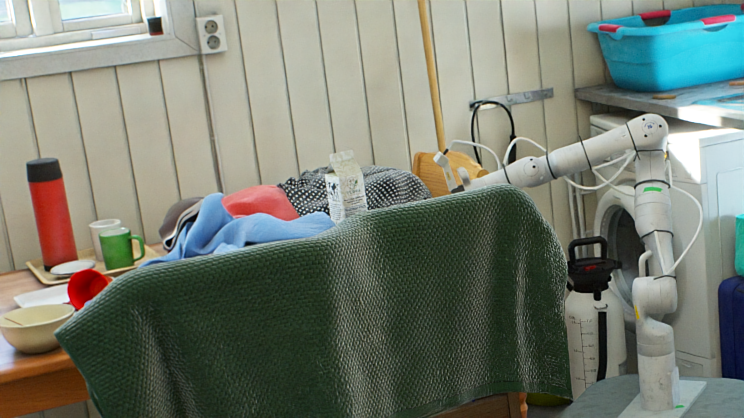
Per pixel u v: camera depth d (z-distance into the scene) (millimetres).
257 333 2897
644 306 3546
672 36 4392
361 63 4306
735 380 3813
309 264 2917
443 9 4392
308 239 2933
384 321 3107
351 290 3006
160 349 2840
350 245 3004
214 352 2859
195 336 2831
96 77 3940
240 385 2898
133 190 4059
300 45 4199
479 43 4475
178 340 2821
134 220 4075
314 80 4242
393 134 4402
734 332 4208
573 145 3663
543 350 3403
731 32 4502
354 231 3040
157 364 2830
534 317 3375
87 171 3987
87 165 3984
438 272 3190
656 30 4334
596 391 3817
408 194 3883
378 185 3828
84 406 4126
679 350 4406
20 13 3928
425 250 3164
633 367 4652
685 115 4151
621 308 4354
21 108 3863
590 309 4299
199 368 2848
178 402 2901
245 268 2855
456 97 4477
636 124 3652
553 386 3435
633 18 4680
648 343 3574
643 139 3641
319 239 2941
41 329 3055
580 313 4305
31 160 3717
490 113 4546
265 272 2876
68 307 3164
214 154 4150
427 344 3196
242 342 2887
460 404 3287
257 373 2918
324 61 4245
